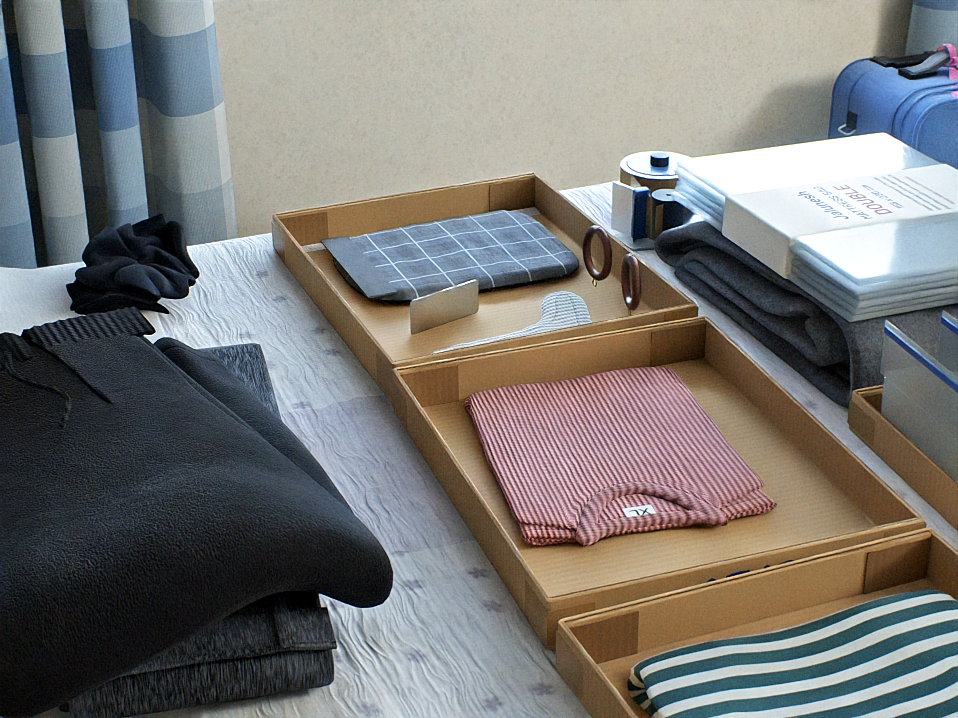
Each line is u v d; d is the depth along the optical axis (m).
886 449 1.535
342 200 2.605
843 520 1.453
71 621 1.173
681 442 1.539
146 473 1.336
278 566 1.217
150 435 1.387
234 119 2.490
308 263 1.827
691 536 1.434
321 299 1.805
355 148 2.576
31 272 1.882
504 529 1.445
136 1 2.322
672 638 1.306
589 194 2.088
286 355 1.726
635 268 1.752
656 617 1.291
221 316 1.810
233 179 2.529
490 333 1.763
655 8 2.650
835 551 1.340
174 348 1.546
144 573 1.197
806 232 1.671
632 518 1.441
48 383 1.475
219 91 2.361
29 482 1.353
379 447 1.572
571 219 1.962
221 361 1.569
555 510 1.448
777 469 1.526
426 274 1.852
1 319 1.776
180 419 1.405
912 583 1.374
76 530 1.265
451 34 2.551
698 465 1.504
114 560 1.212
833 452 1.495
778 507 1.472
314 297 1.829
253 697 1.247
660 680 1.226
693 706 1.201
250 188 2.545
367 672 1.284
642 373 1.652
